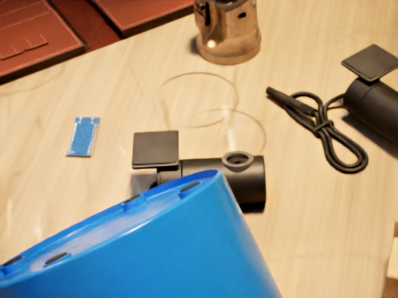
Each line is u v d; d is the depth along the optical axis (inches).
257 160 22.66
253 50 27.50
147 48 28.36
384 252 21.81
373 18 28.78
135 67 27.70
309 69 27.10
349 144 24.43
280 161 24.31
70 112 26.33
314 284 21.23
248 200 22.71
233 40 26.95
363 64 24.84
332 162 23.98
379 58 24.99
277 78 26.88
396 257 20.25
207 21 27.40
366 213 22.76
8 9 30.07
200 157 24.61
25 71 27.58
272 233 22.47
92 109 26.37
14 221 23.30
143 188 23.89
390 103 23.98
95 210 23.41
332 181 23.65
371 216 22.67
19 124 26.08
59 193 23.94
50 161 24.87
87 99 26.72
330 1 29.62
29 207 23.64
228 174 22.49
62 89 27.13
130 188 23.92
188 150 24.85
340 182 23.60
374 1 29.46
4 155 25.16
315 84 26.57
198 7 27.00
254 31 27.17
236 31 26.71
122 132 25.56
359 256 21.76
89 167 24.60
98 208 23.46
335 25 28.64
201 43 27.64
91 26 29.41
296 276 21.44
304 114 25.64
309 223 22.63
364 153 24.14
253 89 26.58
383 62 24.85
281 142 24.85
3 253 22.53
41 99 26.85
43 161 24.88
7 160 25.00
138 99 26.57
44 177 24.42
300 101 25.39
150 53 28.17
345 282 21.22
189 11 29.45
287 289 21.18
